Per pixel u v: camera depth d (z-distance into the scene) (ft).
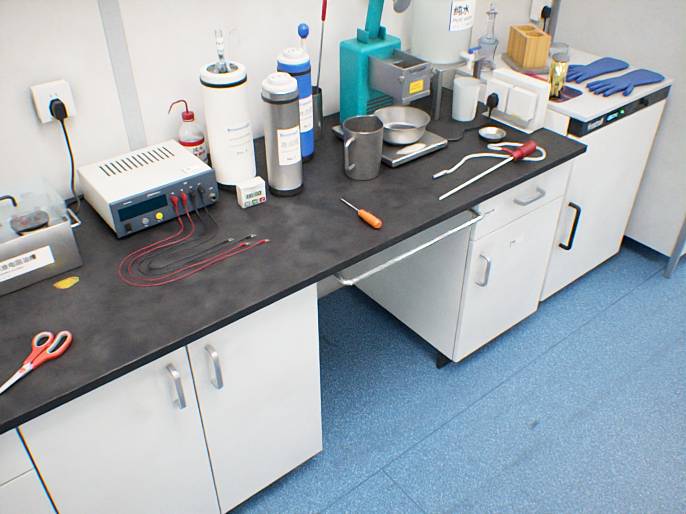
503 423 6.911
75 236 5.201
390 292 7.768
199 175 5.324
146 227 5.235
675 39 7.690
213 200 5.495
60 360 4.062
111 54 5.340
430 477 6.367
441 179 5.963
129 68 5.492
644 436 6.769
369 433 6.806
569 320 8.261
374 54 6.113
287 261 4.919
